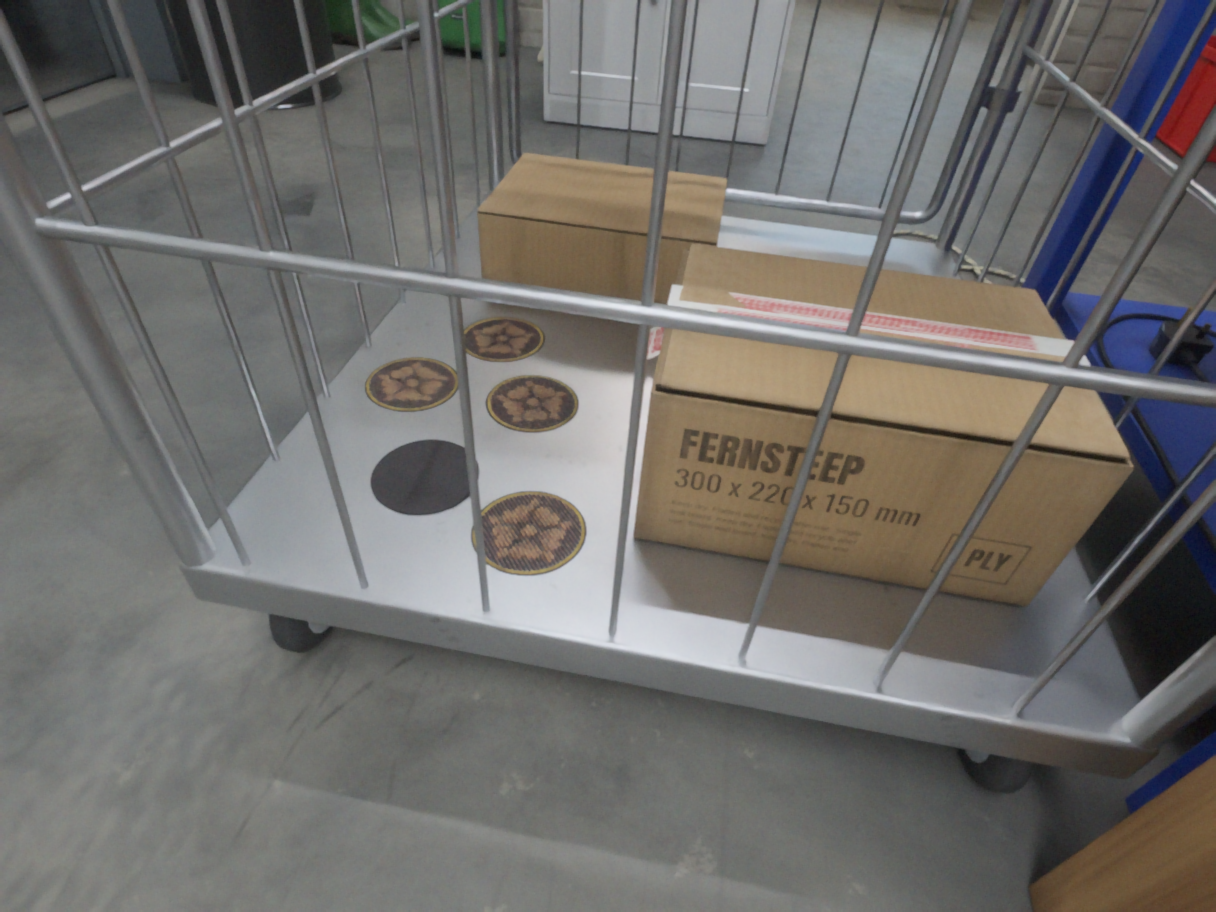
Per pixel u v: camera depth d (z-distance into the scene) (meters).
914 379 0.464
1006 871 0.536
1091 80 2.198
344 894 0.498
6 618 0.646
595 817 0.547
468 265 0.861
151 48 1.832
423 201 0.793
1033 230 1.478
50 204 0.349
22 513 0.739
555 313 0.789
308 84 0.540
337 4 2.210
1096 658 0.488
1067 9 0.719
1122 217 1.565
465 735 0.590
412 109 0.727
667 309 0.306
